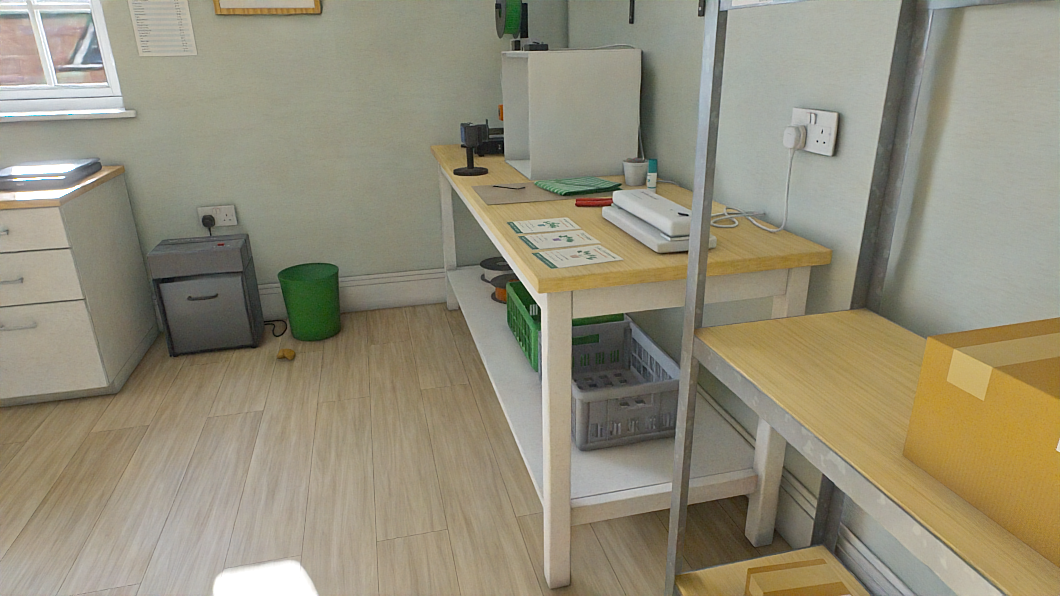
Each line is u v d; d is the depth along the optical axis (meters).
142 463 1.997
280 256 2.982
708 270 1.283
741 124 1.673
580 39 2.794
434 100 2.910
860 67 1.259
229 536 1.688
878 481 0.760
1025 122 0.957
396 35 2.785
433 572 1.559
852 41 1.272
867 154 1.264
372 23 2.747
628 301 1.300
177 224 2.833
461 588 1.511
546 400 1.341
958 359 0.713
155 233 2.824
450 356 2.655
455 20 2.820
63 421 2.236
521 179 2.119
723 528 1.682
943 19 1.072
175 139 2.720
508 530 1.690
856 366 1.030
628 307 1.304
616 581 1.522
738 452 1.648
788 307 1.390
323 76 2.772
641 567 1.562
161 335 2.907
